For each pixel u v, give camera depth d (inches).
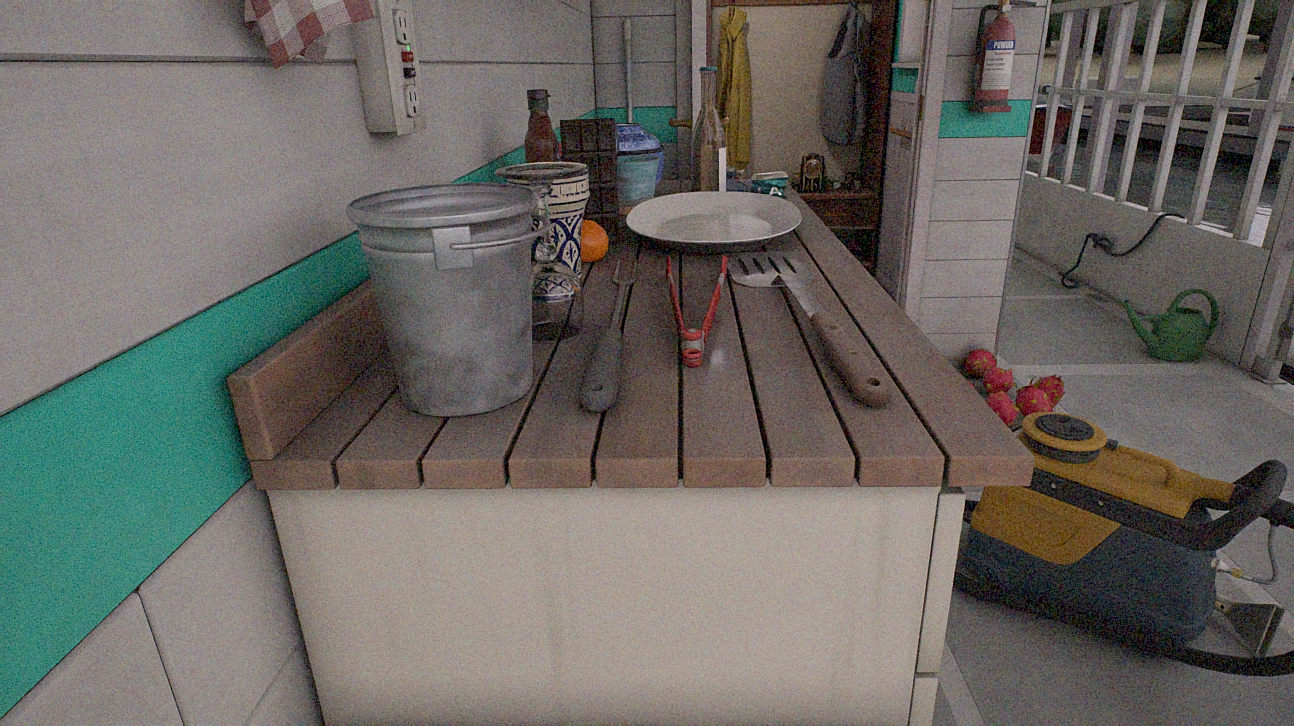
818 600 19.66
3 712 11.84
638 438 18.68
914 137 96.51
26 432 12.29
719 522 18.84
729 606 19.81
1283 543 67.30
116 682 14.18
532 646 20.48
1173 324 106.42
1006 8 85.72
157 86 15.44
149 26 15.21
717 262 35.00
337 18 16.92
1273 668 47.24
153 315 15.26
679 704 21.12
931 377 21.86
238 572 18.04
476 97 39.49
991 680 53.21
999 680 53.20
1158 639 52.11
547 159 40.39
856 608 19.72
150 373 15.15
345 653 20.74
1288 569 63.92
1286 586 61.90
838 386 21.39
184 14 16.28
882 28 138.88
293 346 19.06
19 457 12.16
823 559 19.18
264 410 17.63
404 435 19.12
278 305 19.96
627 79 91.57
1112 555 54.36
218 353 17.37
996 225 99.07
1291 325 96.14
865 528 18.80
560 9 67.60
